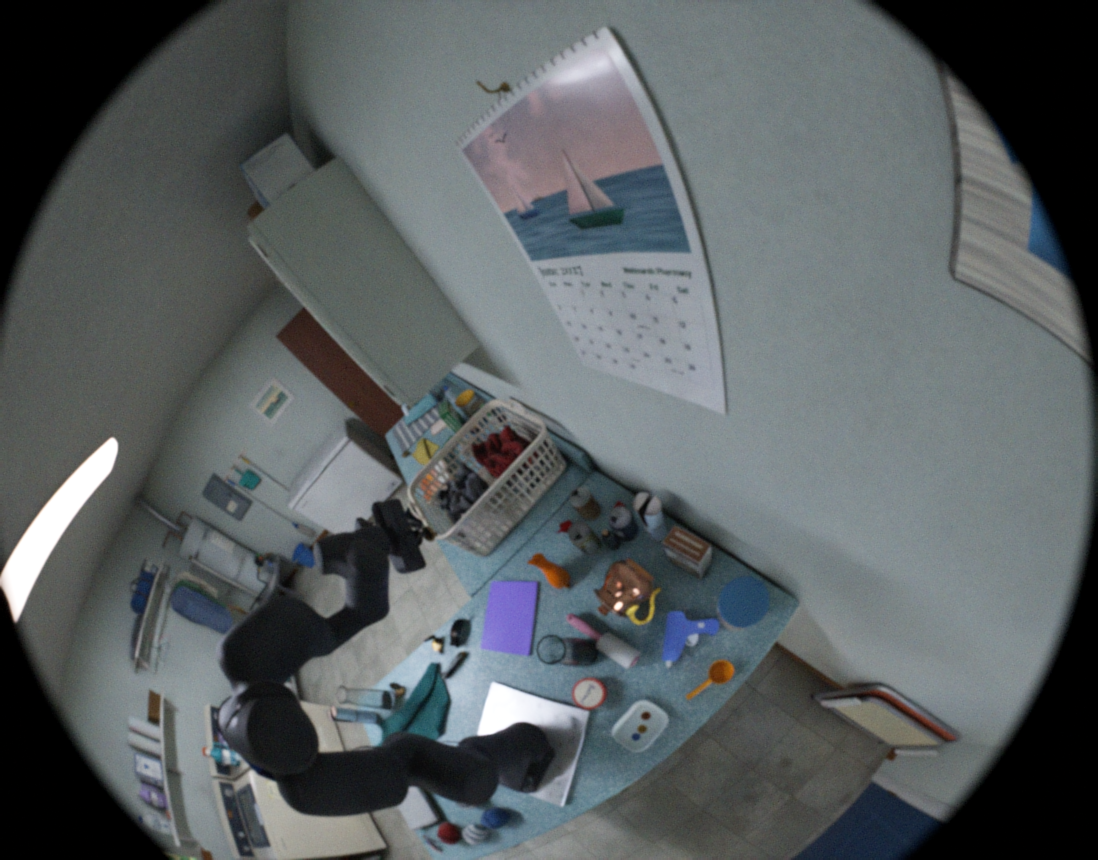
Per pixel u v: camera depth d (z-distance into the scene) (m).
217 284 0.964
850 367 0.175
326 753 0.220
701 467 0.521
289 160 0.411
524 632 0.797
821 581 0.417
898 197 0.058
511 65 0.141
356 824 0.777
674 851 0.477
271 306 2.169
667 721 0.483
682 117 0.124
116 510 0.922
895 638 0.267
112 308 0.260
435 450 1.597
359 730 1.521
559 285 0.414
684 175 0.168
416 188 0.432
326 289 0.628
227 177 0.393
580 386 0.660
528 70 0.142
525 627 0.806
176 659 1.009
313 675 2.046
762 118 0.088
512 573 0.953
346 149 0.426
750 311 0.228
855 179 0.074
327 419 2.993
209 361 1.853
